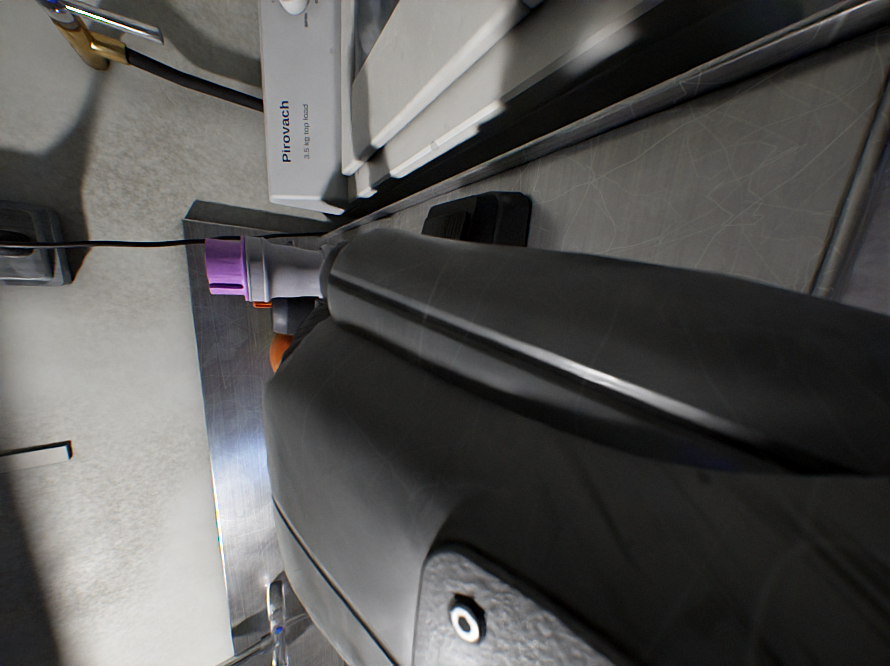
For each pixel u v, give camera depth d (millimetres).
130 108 394
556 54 138
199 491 544
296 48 384
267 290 241
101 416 446
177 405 496
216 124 445
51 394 412
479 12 158
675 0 105
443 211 165
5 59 334
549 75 146
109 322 428
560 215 142
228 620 631
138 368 458
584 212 132
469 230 143
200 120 434
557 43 137
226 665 583
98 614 500
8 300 373
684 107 100
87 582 482
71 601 476
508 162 160
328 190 417
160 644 566
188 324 480
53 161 369
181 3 398
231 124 454
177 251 452
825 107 76
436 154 245
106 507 474
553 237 146
